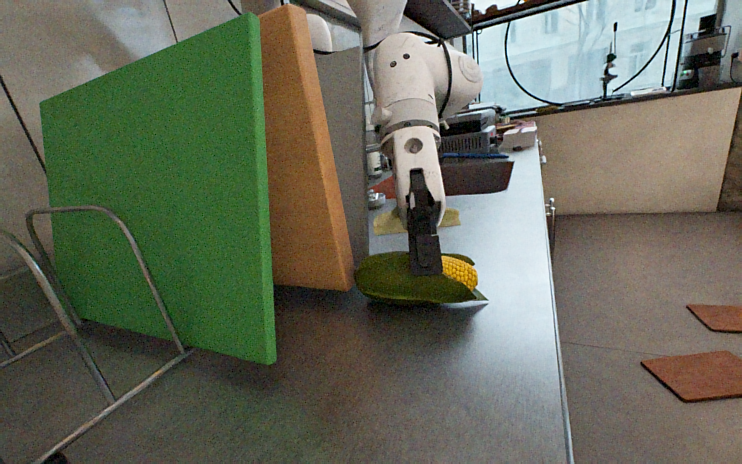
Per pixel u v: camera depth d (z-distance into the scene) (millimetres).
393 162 362
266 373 297
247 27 255
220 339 301
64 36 506
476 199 743
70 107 395
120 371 336
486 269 418
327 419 239
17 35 460
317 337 337
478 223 588
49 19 490
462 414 225
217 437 239
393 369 276
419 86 379
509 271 404
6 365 363
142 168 336
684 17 2247
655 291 1721
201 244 303
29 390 330
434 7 1761
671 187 2606
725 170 2434
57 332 444
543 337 284
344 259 376
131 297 366
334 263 376
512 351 274
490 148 1348
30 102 472
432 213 334
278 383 283
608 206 2839
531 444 198
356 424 231
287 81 315
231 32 264
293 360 308
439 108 451
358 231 438
